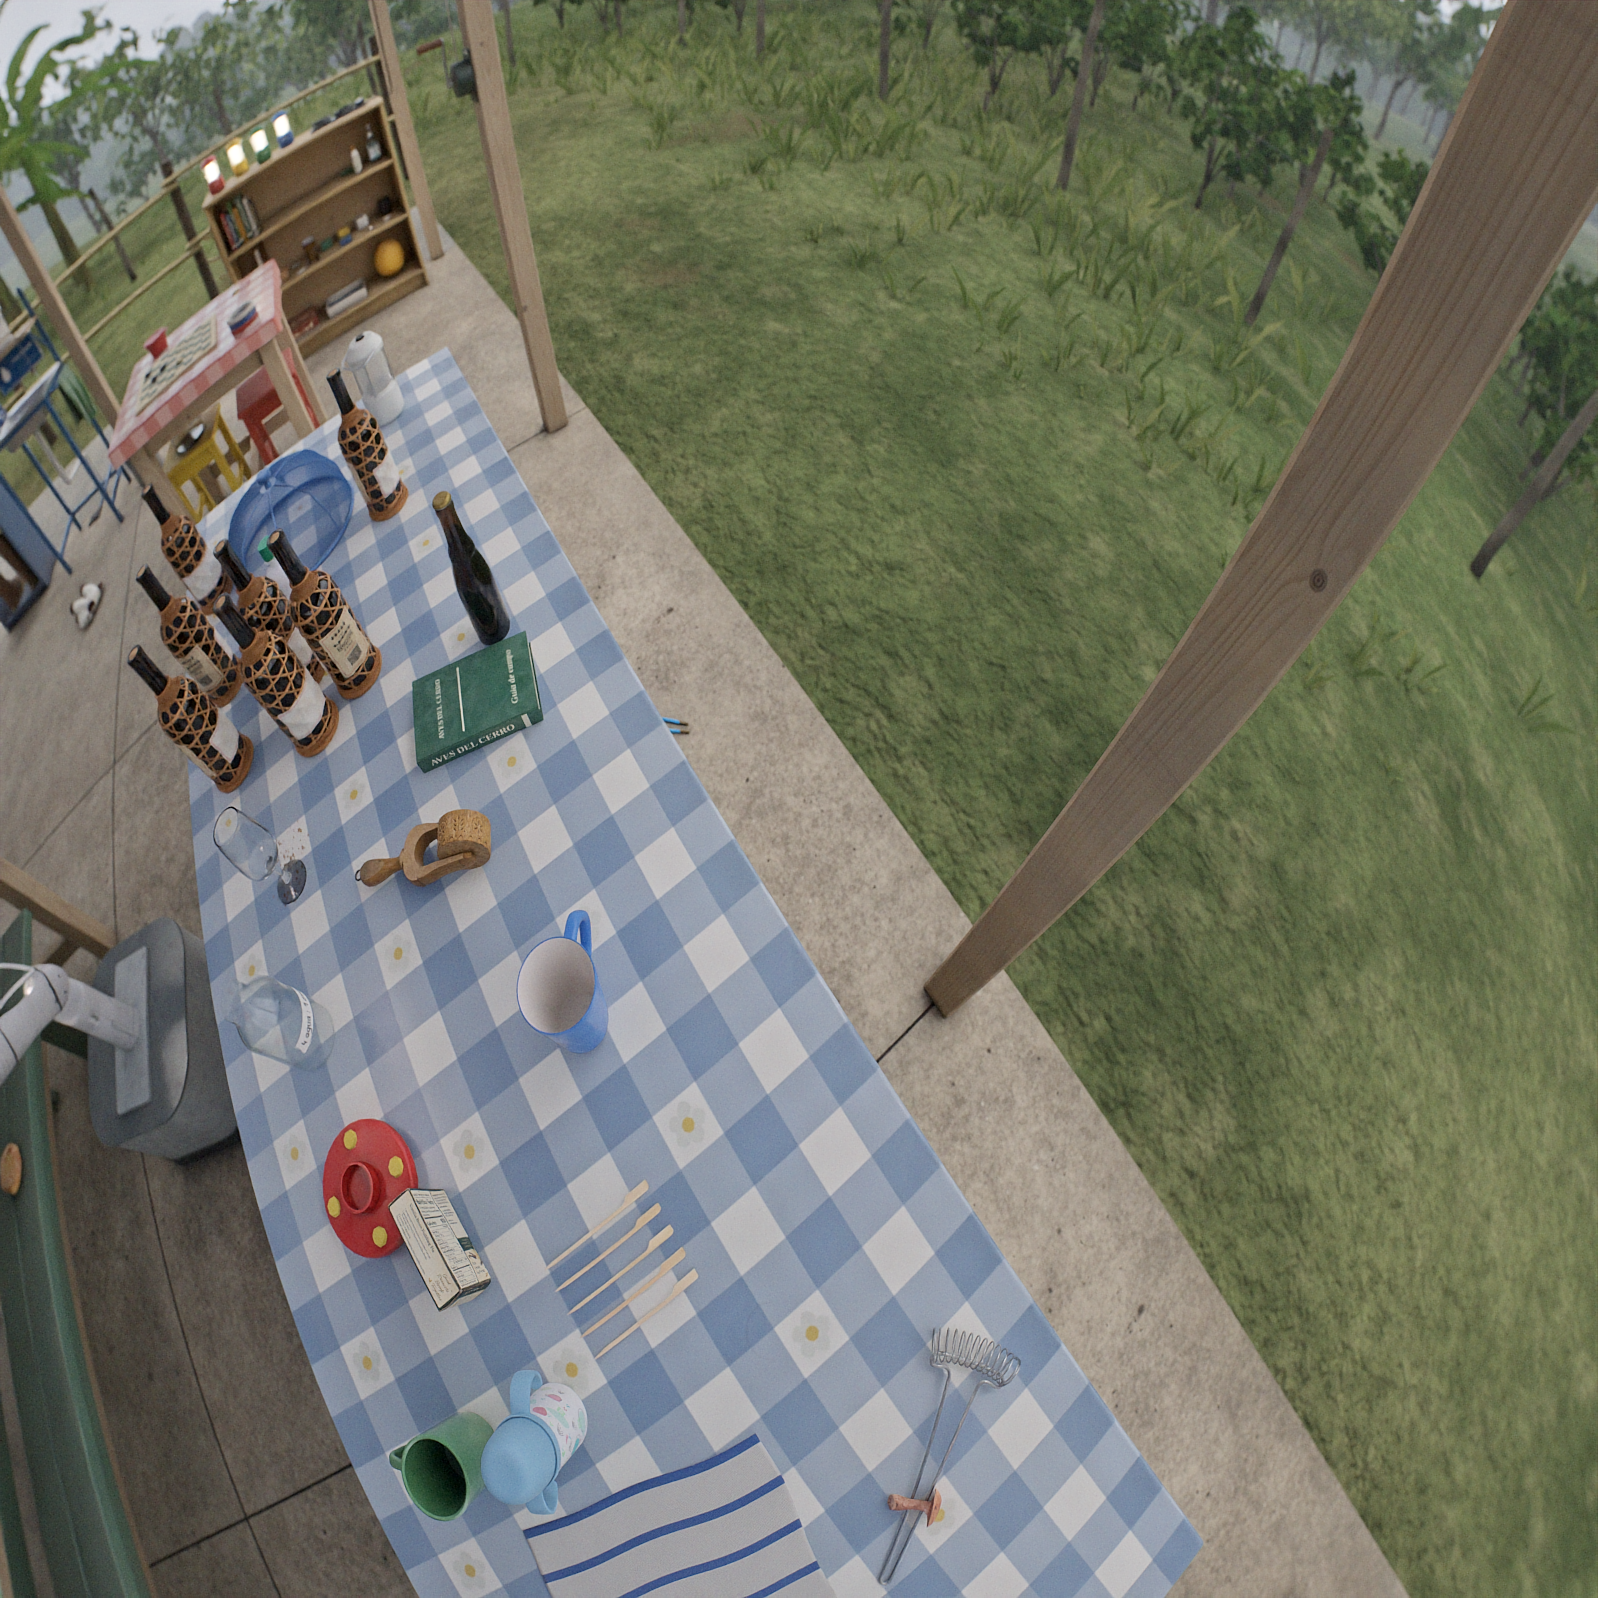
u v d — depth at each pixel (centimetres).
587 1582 42.5
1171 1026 142.6
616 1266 58.7
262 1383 94.5
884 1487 48.5
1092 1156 127.5
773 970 73.1
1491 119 12.1
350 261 286.1
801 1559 44.8
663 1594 42.5
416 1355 52.1
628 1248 59.6
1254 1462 88.3
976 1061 138.3
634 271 303.0
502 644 89.7
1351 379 27.5
